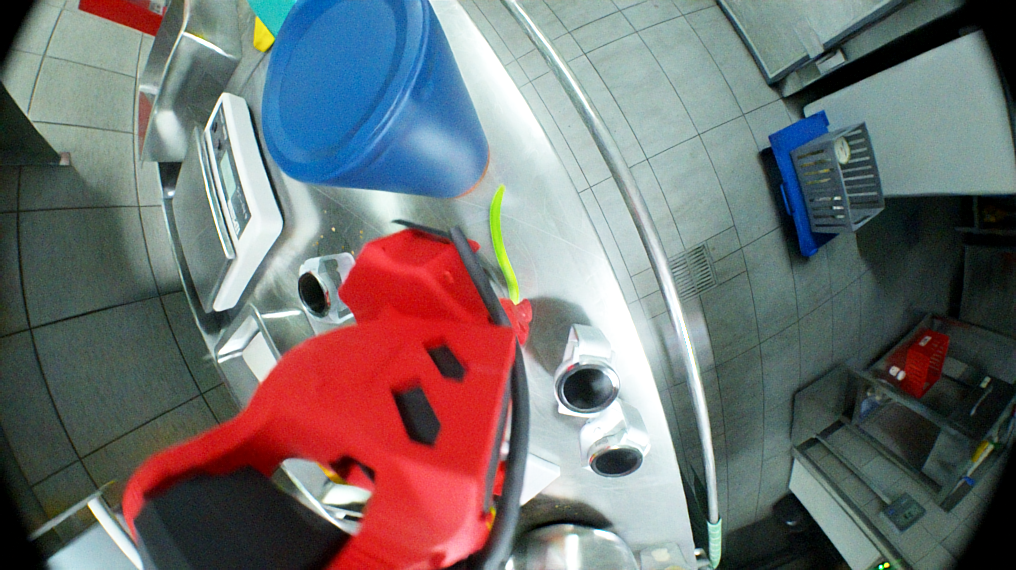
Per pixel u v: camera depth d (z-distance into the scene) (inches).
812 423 31.58
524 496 8.77
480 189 6.93
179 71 5.55
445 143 3.39
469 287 2.99
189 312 10.24
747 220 32.10
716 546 8.59
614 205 37.27
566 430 8.10
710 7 24.20
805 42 14.64
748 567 46.63
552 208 6.61
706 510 11.03
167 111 6.54
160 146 7.60
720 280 35.40
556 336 7.40
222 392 10.52
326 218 8.40
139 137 6.91
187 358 9.21
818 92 21.91
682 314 6.89
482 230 7.18
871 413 23.07
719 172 31.80
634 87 32.07
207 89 7.69
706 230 34.42
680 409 41.82
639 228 6.83
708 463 7.74
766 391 36.46
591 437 7.62
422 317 2.72
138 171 7.82
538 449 8.58
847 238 25.99
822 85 21.14
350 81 2.19
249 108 8.37
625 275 39.24
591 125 6.42
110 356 4.90
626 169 6.42
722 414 39.84
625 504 8.45
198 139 6.97
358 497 10.45
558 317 7.25
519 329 3.33
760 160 29.20
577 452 8.24
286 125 2.50
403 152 2.74
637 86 31.91
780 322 33.47
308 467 11.55
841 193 17.15
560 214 6.60
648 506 8.24
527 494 8.70
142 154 6.69
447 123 3.08
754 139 28.72
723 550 48.51
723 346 37.38
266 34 6.45
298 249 9.12
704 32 26.12
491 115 6.38
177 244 9.97
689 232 35.23
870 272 24.88
